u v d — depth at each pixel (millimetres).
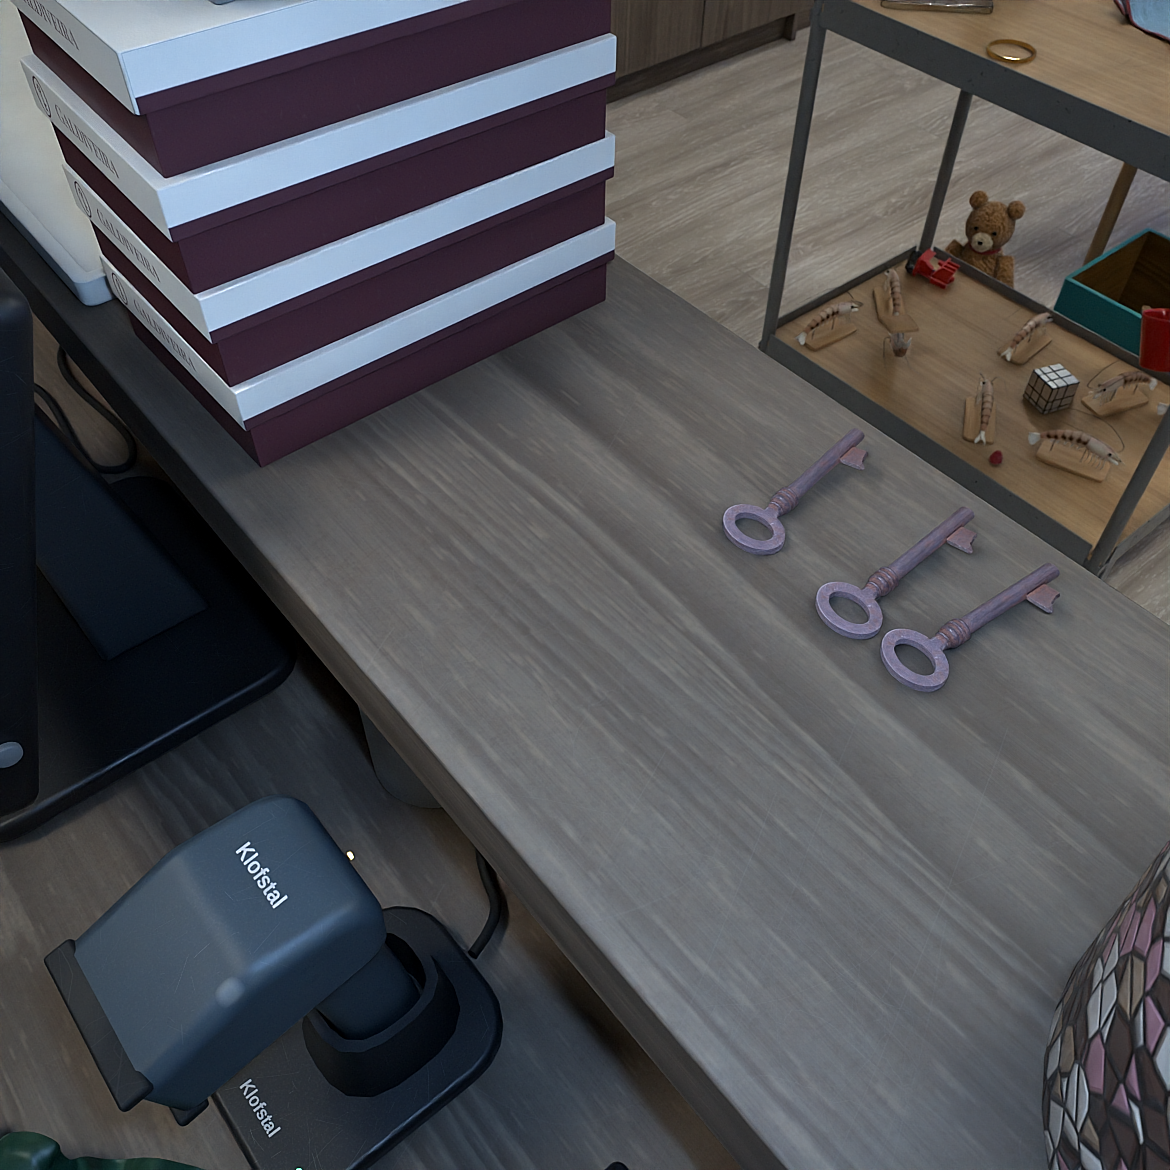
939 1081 317
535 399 516
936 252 2252
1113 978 274
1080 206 2779
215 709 642
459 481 479
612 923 347
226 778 632
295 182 409
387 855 601
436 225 463
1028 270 2587
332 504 468
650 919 348
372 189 435
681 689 407
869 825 371
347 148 414
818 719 399
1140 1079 247
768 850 364
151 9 365
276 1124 496
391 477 480
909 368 2016
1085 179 2868
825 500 474
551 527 461
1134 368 2023
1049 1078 309
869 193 2809
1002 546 457
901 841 367
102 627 640
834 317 2046
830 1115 311
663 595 437
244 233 411
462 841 608
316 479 478
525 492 475
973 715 401
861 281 2193
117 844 604
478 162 460
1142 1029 248
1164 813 375
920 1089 316
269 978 367
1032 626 429
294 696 670
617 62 2979
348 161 418
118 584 629
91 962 382
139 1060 361
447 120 435
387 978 472
